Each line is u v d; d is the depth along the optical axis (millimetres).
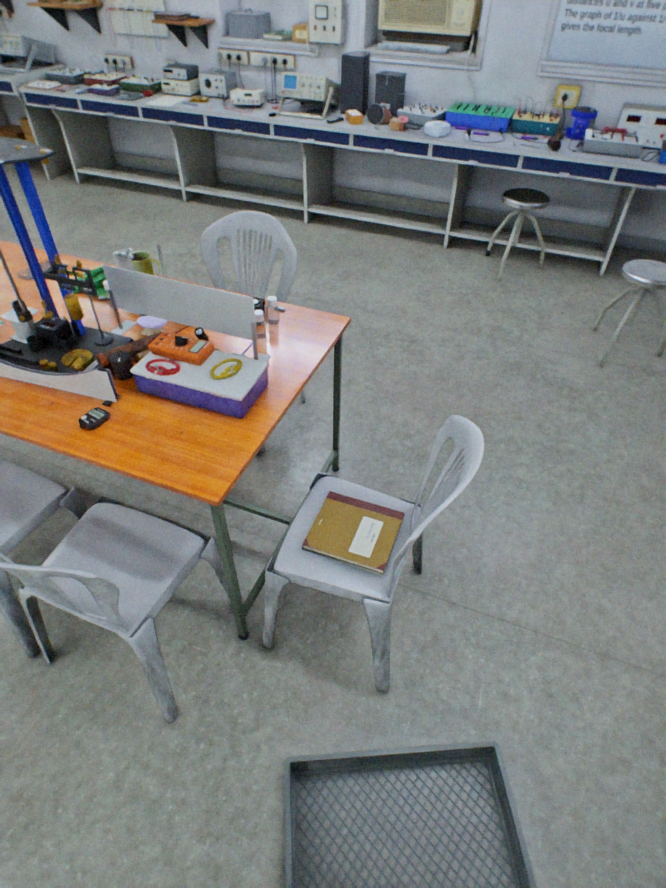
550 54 3595
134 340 1850
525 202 3484
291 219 4479
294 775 1594
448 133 3698
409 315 3434
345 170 4579
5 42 4536
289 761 1543
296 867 1441
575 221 4178
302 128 3905
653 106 3509
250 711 1728
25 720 1702
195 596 2015
